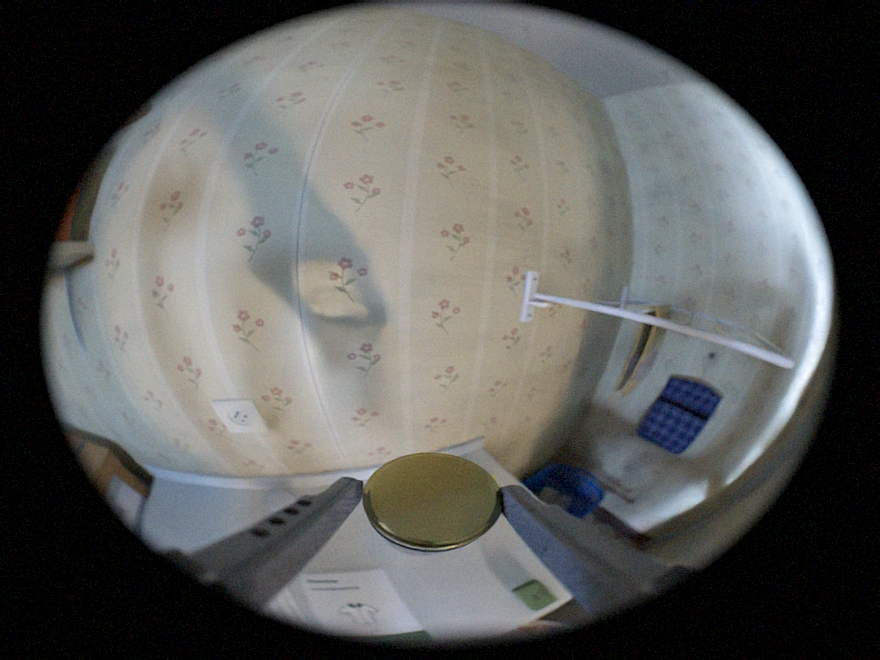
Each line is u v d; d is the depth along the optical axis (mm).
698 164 196
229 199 144
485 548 182
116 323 83
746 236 170
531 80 200
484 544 192
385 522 54
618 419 663
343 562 124
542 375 501
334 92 120
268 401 241
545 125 275
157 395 139
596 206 417
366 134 181
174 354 156
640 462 508
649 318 194
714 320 321
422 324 312
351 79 112
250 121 95
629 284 628
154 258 110
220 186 129
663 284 506
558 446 861
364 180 211
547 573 94
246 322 205
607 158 400
